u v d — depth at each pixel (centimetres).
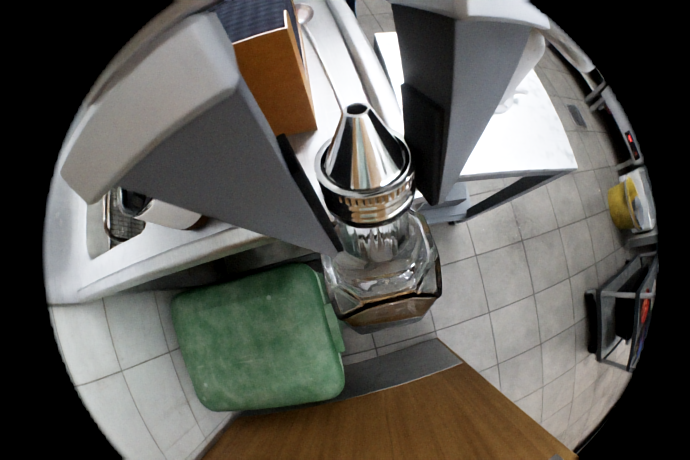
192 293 55.8
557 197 116.8
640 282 89.5
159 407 45.4
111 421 26.2
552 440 27.4
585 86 121.7
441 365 82.4
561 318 112.0
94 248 35.1
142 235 31.8
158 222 23.9
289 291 54.1
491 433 39.9
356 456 47.5
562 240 115.0
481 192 118.5
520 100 40.3
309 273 55.9
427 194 6.7
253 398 52.7
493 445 36.0
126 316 46.4
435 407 58.7
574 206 116.0
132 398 37.8
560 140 39.4
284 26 15.9
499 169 39.4
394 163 5.5
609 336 92.3
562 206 116.3
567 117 120.0
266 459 51.0
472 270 116.1
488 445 36.7
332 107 31.9
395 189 5.4
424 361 91.0
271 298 53.8
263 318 53.6
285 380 52.5
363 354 115.2
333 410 73.3
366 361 110.9
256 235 28.8
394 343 115.1
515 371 111.2
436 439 45.5
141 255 31.6
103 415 24.4
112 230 41.4
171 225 26.1
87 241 33.1
